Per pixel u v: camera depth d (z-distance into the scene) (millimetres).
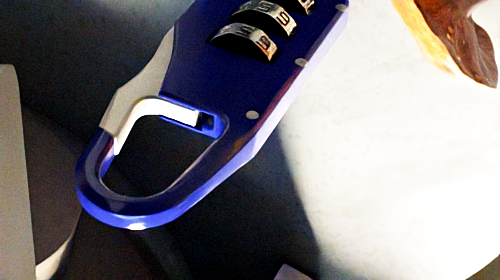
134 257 314
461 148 254
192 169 200
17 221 139
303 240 296
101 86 296
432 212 269
